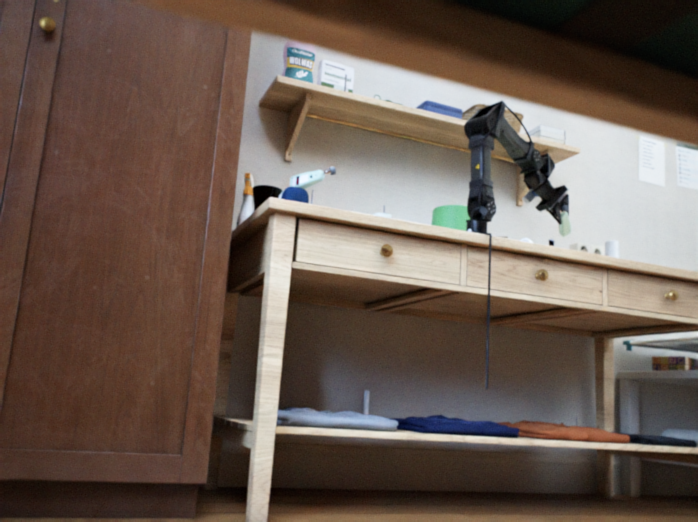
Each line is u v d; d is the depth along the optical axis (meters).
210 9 0.320
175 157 1.613
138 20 1.632
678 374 2.460
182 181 1.611
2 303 1.421
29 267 1.458
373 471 2.287
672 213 3.004
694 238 3.030
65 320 1.468
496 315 2.380
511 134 2.149
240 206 2.274
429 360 2.446
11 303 1.427
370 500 2.020
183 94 1.645
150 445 1.492
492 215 1.996
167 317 1.549
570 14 0.363
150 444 1.492
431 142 2.435
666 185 3.017
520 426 2.078
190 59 1.665
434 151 2.594
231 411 2.157
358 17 0.329
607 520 1.943
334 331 2.329
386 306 2.195
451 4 0.352
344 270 1.699
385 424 1.780
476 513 1.907
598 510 2.142
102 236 1.524
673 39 0.380
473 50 0.352
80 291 1.488
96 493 1.476
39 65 1.523
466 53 0.351
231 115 1.674
